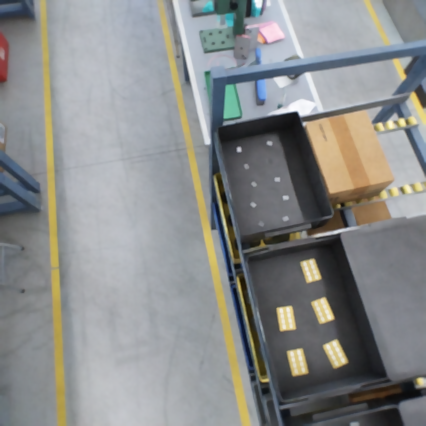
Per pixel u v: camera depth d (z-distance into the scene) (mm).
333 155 1038
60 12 3080
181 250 2344
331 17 3106
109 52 2930
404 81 1205
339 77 2873
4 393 2031
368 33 3046
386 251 950
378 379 854
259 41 1840
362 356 957
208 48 1810
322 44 2995
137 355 2112
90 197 2468
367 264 941
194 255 2333
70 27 3021
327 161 1032
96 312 2196
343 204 1145
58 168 2544
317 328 988
